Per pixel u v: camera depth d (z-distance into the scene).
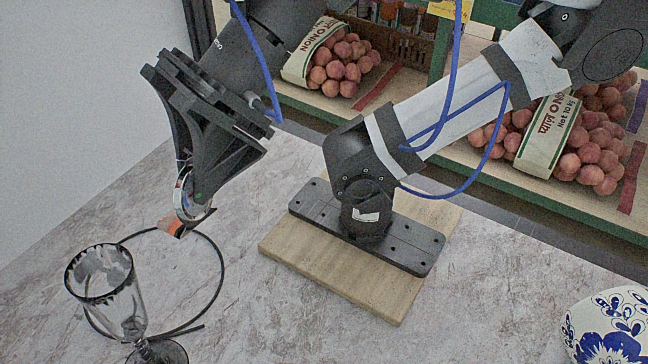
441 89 0.502
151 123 0.731
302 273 0.601
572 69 0.448
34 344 0.542
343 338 0.549
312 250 0.614
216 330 0.555
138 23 0.638
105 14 0.591
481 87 0.479
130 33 0.634
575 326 0.485
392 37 1.836
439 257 0.625
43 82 0.557
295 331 0.555
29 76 0.540
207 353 0.536
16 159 0.566
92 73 0.608
